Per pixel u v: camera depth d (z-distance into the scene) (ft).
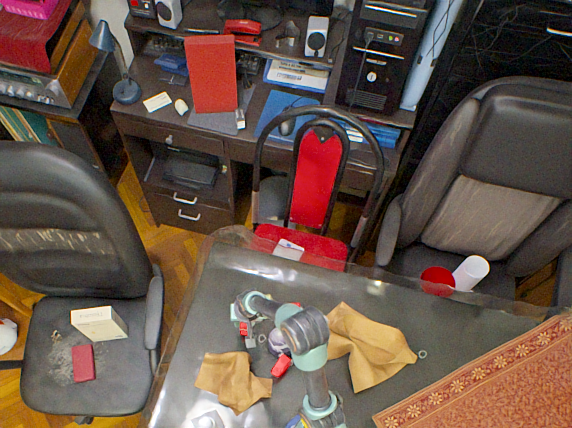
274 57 4.575
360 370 3.679
